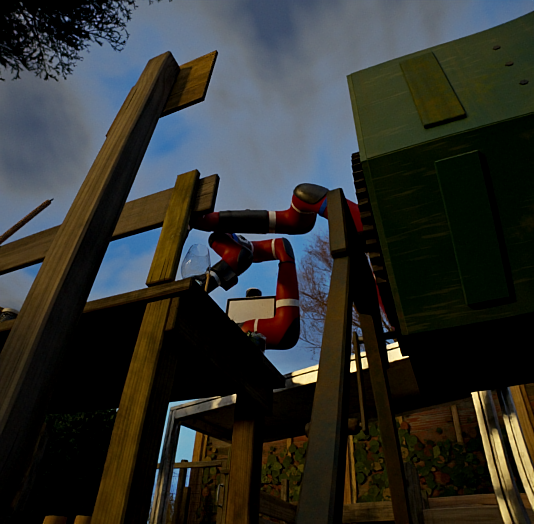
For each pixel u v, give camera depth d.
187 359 1.154
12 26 4.230
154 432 0.755
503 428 2.786
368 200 0.633
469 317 0.481
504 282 0.460
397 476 0.675
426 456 2.881
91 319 1.003
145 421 0.740
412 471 1.928
